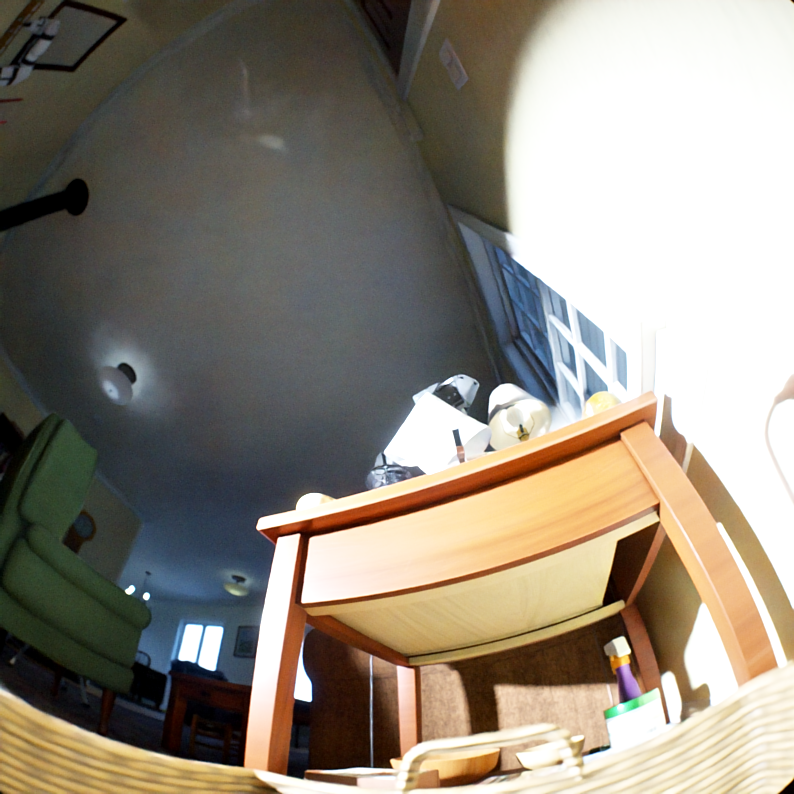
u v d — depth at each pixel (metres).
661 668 0.483
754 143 0.101
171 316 2.368
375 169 1.881
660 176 0.235
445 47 0.514
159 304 2.304
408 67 0.858
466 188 1.154
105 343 2.452
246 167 1.817
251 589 4.981
